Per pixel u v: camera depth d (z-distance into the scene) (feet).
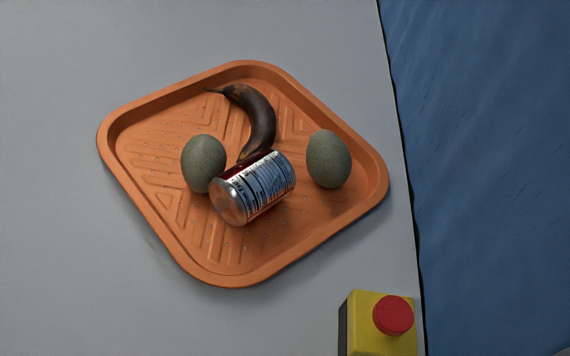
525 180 1.167
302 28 2.692
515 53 1.282
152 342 1.580
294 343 1.593
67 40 2.548
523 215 1.162
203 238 1.824
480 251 1.359
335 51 2.573
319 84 2.393
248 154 1.969
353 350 1.411
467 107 1.578
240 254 1.787
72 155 2.052
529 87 1.199
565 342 0.918
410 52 2.244
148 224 1.857
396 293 1.713
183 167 1.875
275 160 1.773
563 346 0.922
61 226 1.837
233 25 2.676
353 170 2.050
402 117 2.246
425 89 1.987
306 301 1.687
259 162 1.767
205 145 1.843
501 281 1.211
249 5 2.816
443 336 1.493
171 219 1.871
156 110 2.210
